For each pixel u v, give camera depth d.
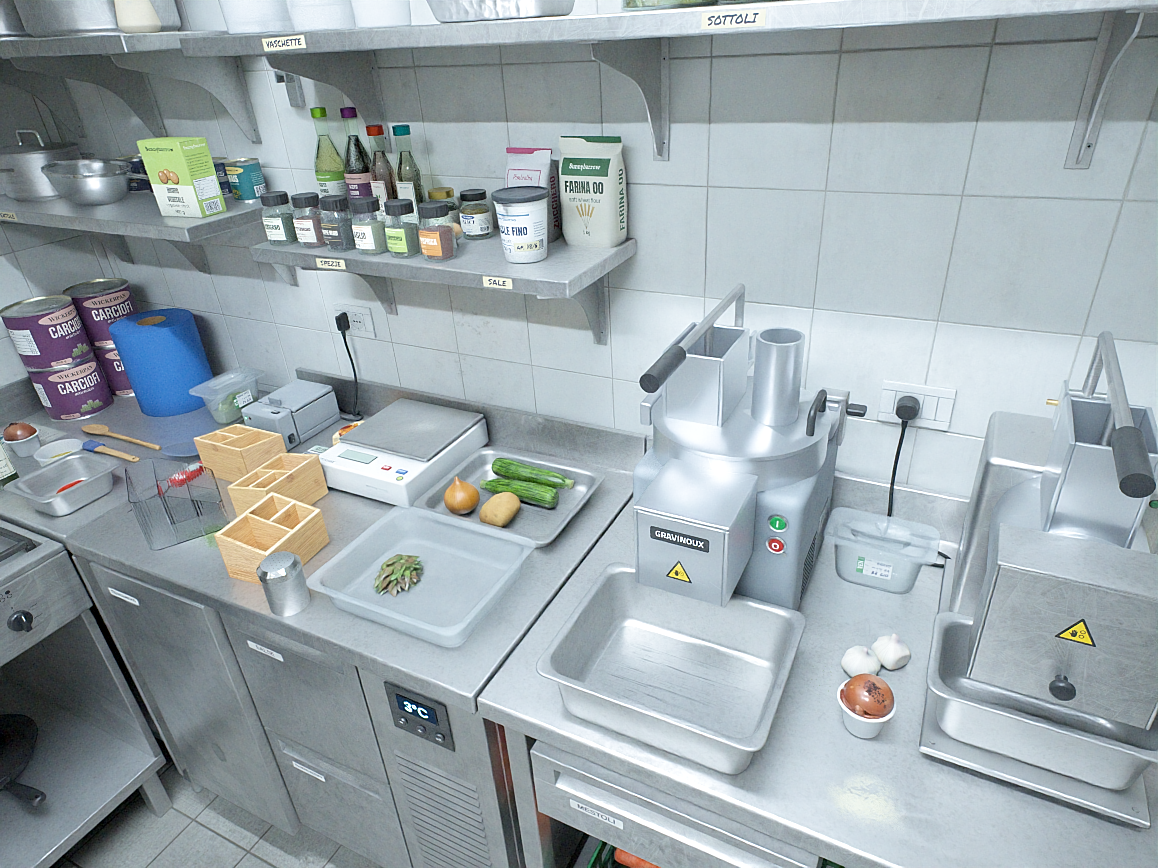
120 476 1.773
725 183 1.295
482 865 1.424
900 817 0.933
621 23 0.963
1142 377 1.147
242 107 1.690
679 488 1.047
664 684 1.132
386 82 1.512
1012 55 1.038
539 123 1.401
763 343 1.070
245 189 1.695
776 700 0.973
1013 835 0.907
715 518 0.981
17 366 2.069
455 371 1.798
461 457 1.707
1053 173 1.079
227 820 1.972
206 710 1.639
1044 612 0.841
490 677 1.172
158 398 2.012
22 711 2.072
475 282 1.290
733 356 1.114
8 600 1.500
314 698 1.425
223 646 1.471
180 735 1.789
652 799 1.067
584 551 1.426
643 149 1.333
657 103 1.261
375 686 1.295
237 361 2.178
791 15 0.873
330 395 1.918
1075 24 0.995
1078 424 0.946
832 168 1.206
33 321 1.912
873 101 1.138
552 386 1.682
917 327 1.261
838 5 0.848
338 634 1.267
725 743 0.924
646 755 1.028
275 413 1.791
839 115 1.167
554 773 1.150
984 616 0.877
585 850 1.617
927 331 1.257
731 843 1.023
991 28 1.035
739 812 0.965
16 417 2.062
